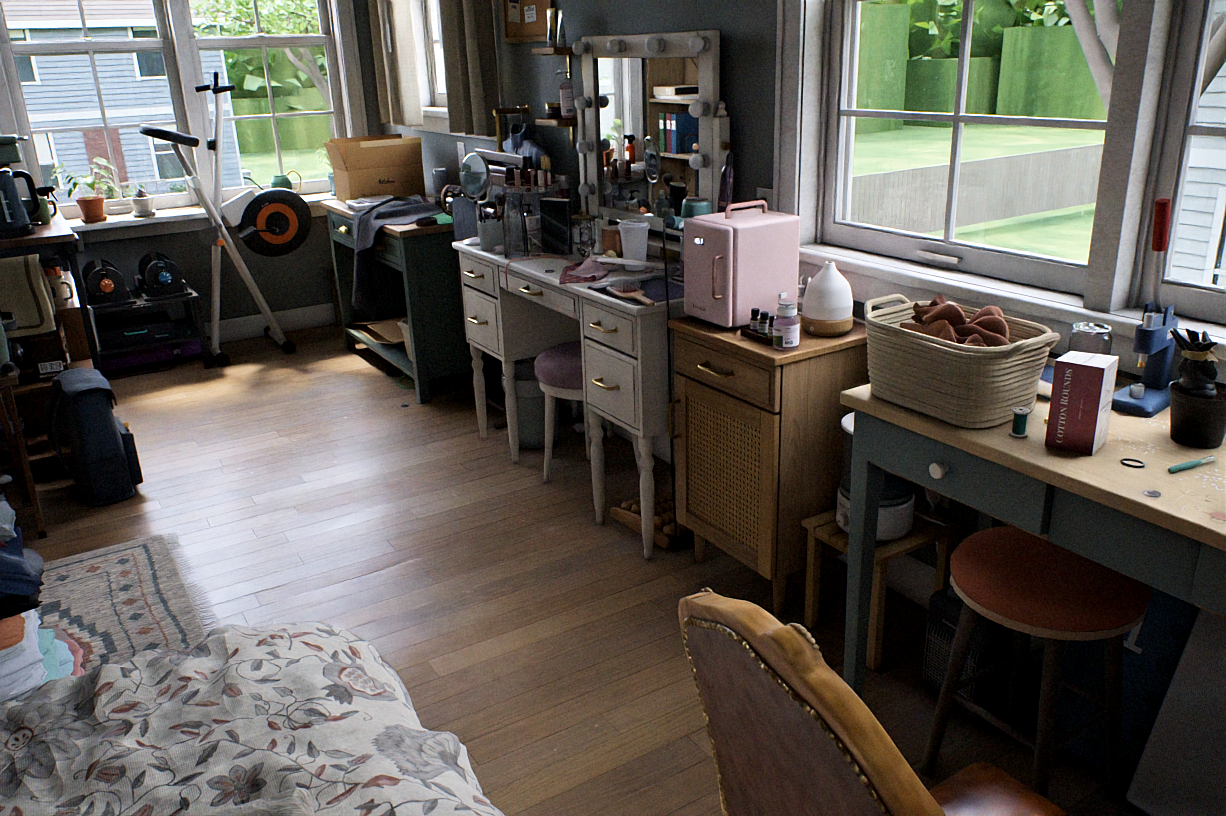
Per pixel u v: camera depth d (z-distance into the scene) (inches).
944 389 67.34
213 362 189.69
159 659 47.91
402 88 179.67
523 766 80.07
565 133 143.29
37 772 40.68
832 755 31.29
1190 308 74.63
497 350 133.79
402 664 93.97
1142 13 70.24
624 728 84.08
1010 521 64.69
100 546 119.06
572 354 126.41
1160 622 74.98
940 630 83.63
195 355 190.79
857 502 77.65
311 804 37.65
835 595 102.94
